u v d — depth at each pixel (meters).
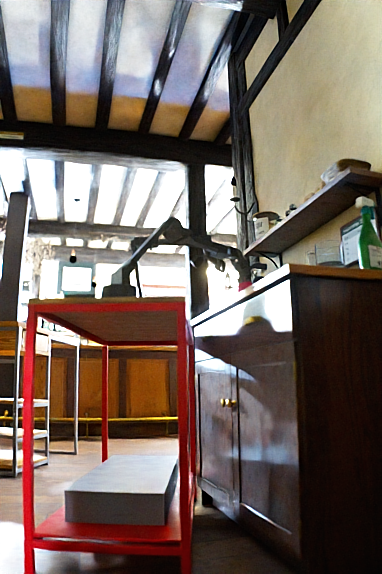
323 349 1.172
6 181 4.945
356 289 1.249
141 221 6.257
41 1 2.497
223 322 1.712
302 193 2.046
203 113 3.823
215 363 1.781
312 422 1.113
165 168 4.275
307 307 1.188
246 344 1.473
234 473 1.505
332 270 1.216
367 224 1.348
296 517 1.062
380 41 1.469
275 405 1.247
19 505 1.813
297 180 2.099
